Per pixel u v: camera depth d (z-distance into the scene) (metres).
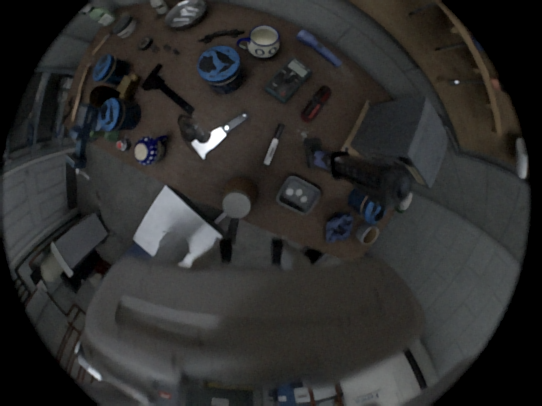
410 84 0.267
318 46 0.309
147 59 0.296
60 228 0.874
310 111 0.399
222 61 0.260
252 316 0.060
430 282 0.653
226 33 0.302
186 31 0.277
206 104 0.391
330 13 0.193
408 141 0.230
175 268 0.082
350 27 0.212
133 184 1.294
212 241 0.709
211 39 0.306
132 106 0.321
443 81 0.140
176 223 0.663
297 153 0.464
